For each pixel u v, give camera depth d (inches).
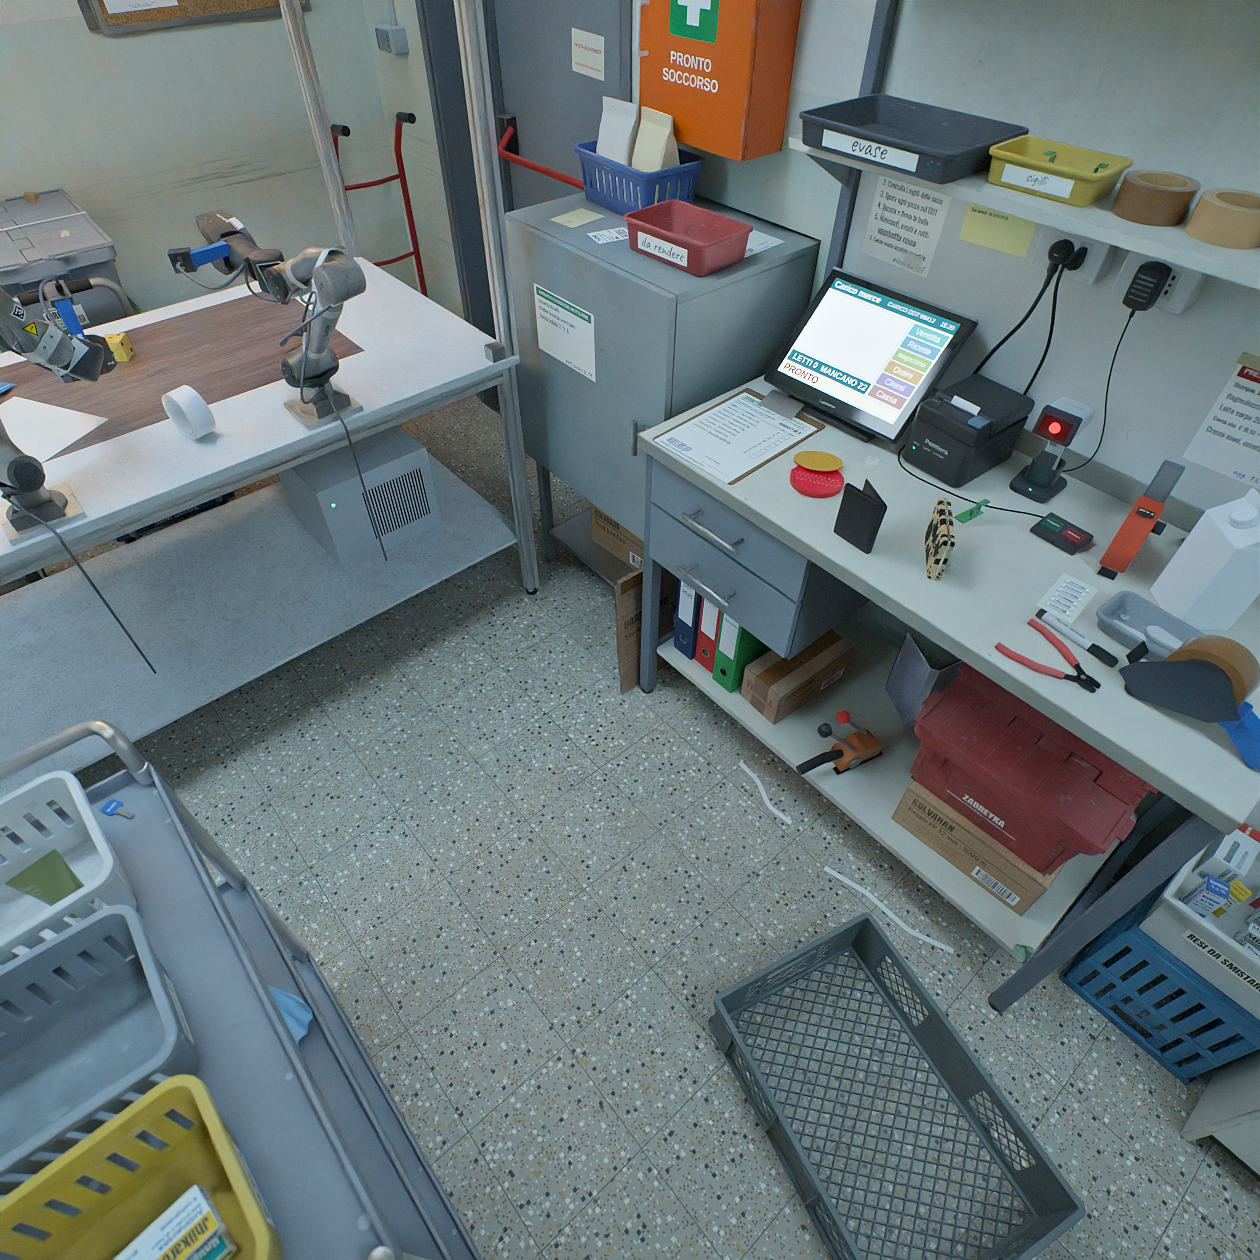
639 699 89.27
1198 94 44.00
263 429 67.10
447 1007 65.94
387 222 124.46
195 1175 29.57
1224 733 43.03
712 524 62.58
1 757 72.58
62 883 34.37
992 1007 65.85
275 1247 26.92
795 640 63.37
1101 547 54.14
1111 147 48.42
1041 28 48.20
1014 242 55.12
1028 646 47.56
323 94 108.26
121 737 40.28
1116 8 44.93
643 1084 61.94
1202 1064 59.70
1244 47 41.59
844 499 52.64
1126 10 44.63
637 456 74.32
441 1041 64.08
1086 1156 58.57
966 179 49.19
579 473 84.74
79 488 61.10
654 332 63.52
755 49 58.73
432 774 82.13
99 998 33.98
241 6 96.36
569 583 102.83
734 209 74.00
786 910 71.97
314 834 77.18
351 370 74.38
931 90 54.96
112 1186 28.11
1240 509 44.12
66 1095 31.40
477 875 74.26
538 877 74.14
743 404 67.03
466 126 106.43
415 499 92.05
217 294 86.42
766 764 83.16
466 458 122.96
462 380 73.97
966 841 63.74
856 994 66.79
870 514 51.35
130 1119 27.08
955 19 51.62
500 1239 55.04
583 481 84.91
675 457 61.62
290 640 83.16
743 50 58.94
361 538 89.93
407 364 75.23
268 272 58.55
